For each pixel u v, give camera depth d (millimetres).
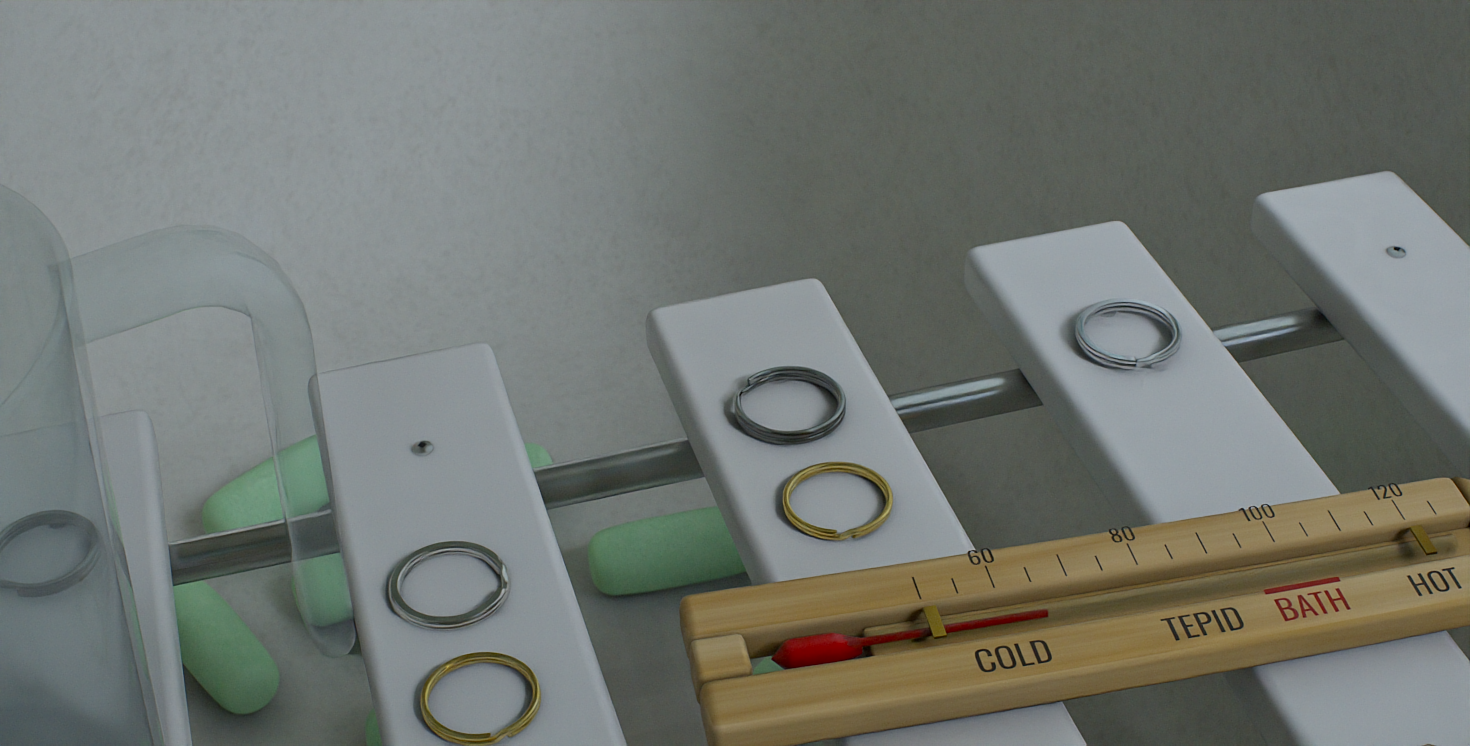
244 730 925
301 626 981
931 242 1071
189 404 1109
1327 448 776
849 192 1124
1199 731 869
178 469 1070
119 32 1111
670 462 555
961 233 1047
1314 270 596
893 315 1102
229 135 1163
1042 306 578
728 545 982
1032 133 974
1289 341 597
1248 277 818
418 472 526
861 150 1110
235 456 1080
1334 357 764
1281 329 596
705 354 563
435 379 557
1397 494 491
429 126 1199
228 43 1150
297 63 1168
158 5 1122
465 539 505
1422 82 679
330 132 1184
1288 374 798
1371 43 705
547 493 548
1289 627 457
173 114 1143
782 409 543
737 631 462
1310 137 756
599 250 1204
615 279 1191
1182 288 871
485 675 467
